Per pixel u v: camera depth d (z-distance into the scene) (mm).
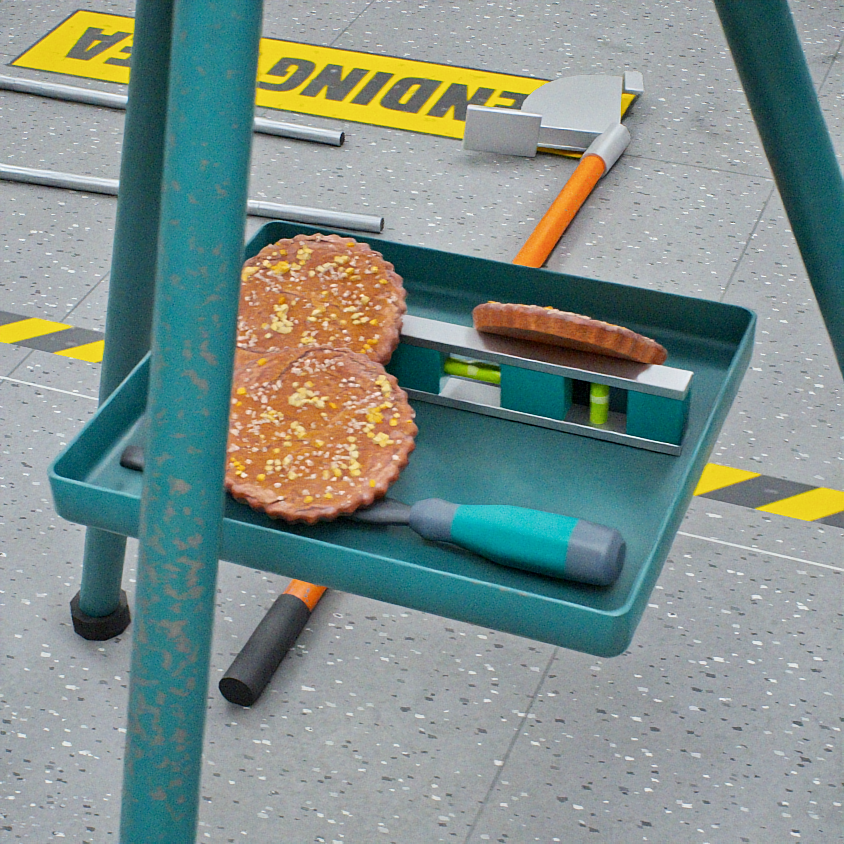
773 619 1418
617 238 1883
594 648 797
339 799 1283
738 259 1843
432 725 1338
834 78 2161
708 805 1269
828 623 1412
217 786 1296
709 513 1523
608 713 1342
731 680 1366
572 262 1848
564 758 1308
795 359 1699
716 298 1786
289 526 878
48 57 2271
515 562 832
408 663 1391
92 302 1814
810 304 1773
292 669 1389
